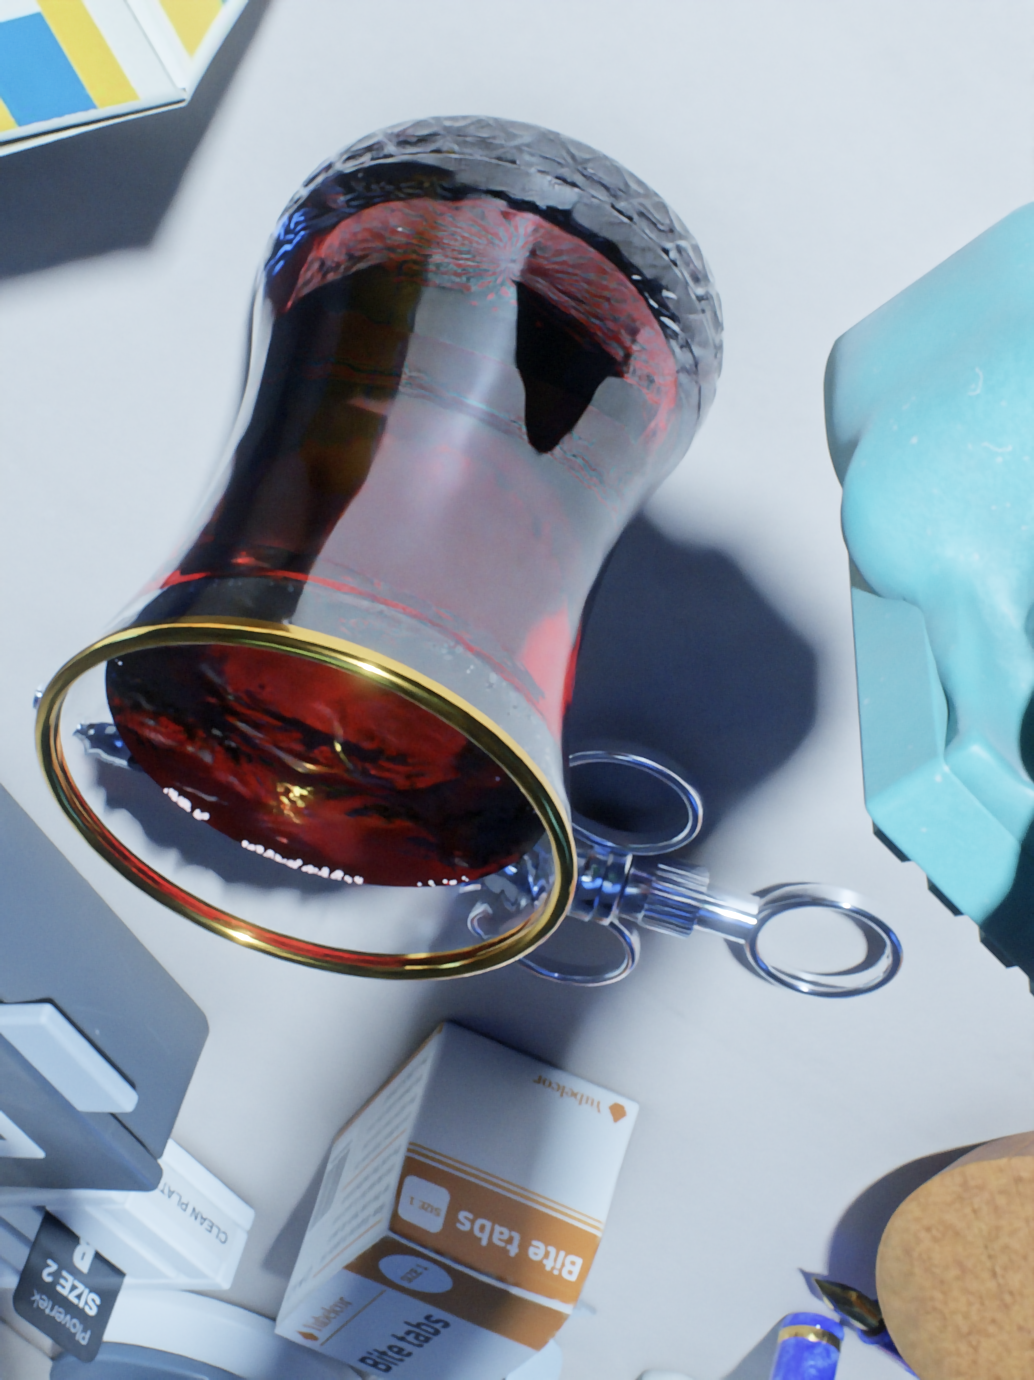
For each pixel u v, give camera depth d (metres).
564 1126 0.454
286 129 0.294
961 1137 0.445
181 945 0.463
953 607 0.137
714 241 0.291
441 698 0.228
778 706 0.358
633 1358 0.569
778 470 0.319
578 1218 0.445
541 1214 0.442
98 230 0.316
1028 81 0.259
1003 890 0.131
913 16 0.257
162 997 0.467
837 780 0.369
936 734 0.129
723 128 0.276
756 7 0.261
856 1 0.257
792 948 0.409
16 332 0.336
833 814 0.376
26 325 0.334
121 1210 0.516
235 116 0.294
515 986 0.442
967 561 0.139
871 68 0.264
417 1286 0.442
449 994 0.451
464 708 0.229
